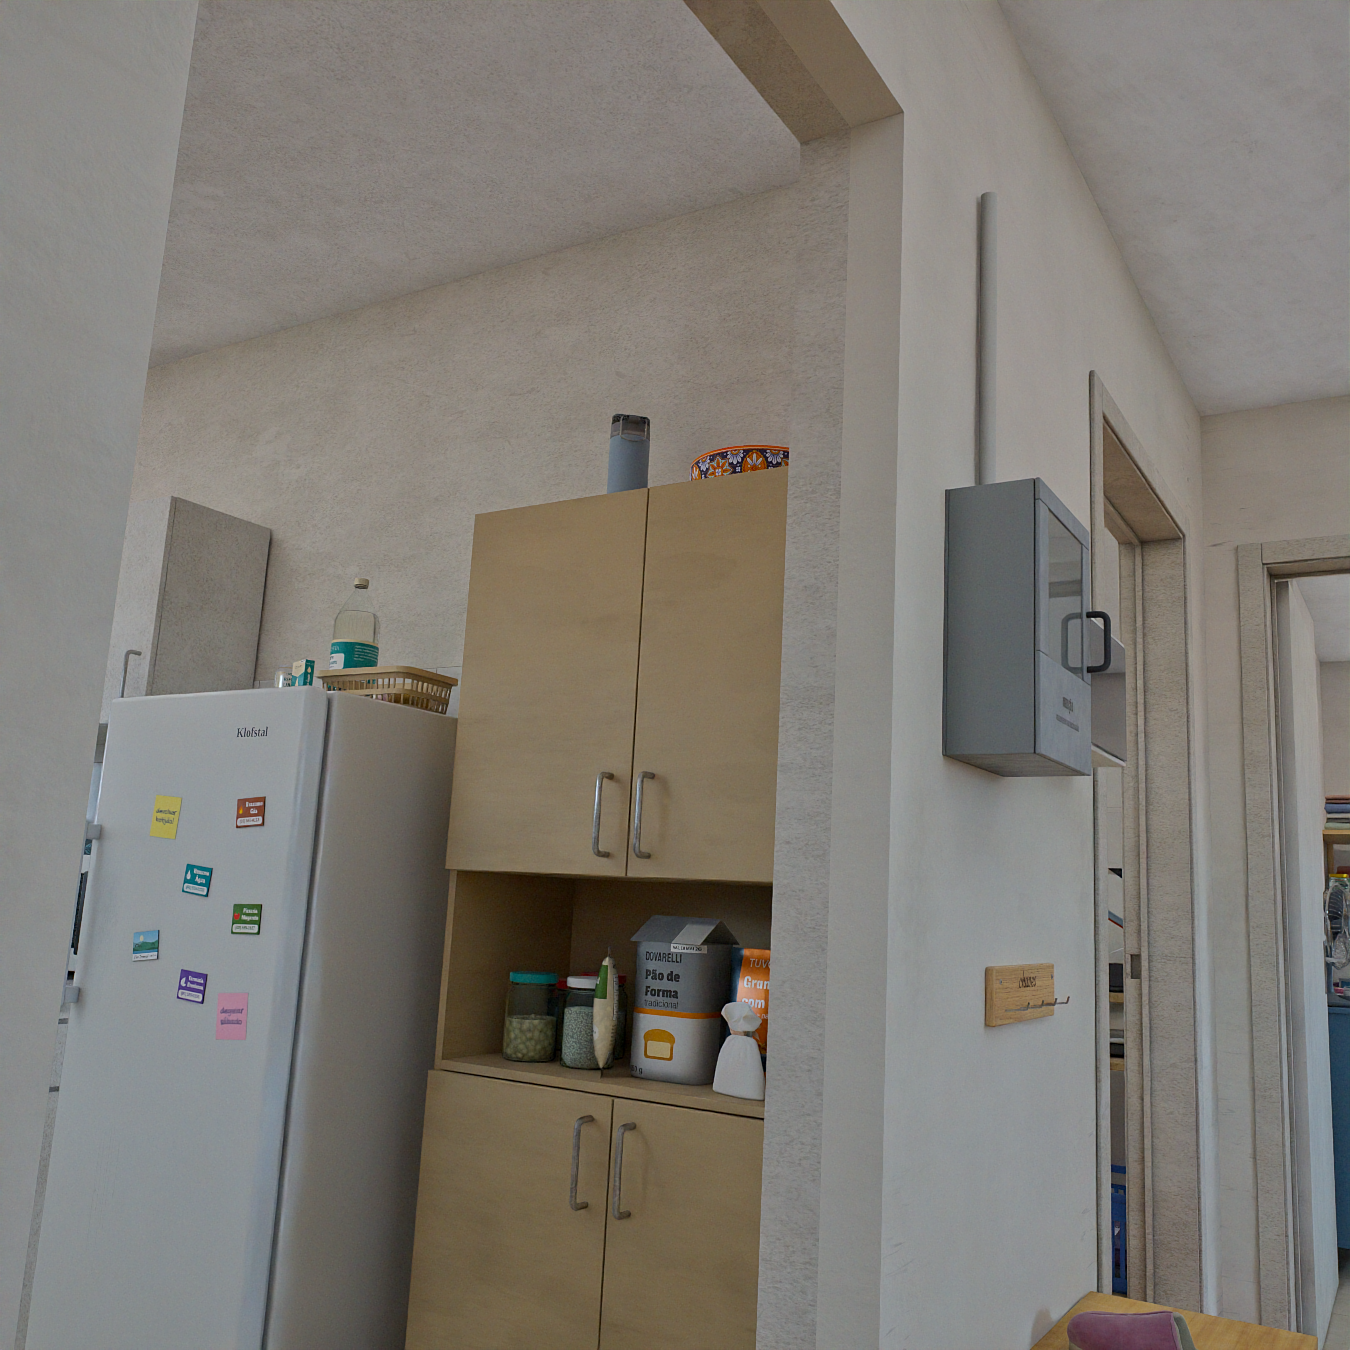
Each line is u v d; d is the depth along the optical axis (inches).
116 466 24.09
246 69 89.34
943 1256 59.52
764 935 88.59
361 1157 84.88
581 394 107.82
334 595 119.74
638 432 95.43
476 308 116.64
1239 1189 125.85
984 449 69.64
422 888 91.28
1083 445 92.55
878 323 61.67
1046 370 84.50
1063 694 64.50
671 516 81.52
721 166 98.25
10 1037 21.74
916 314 63.09
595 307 108.80
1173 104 88.01
